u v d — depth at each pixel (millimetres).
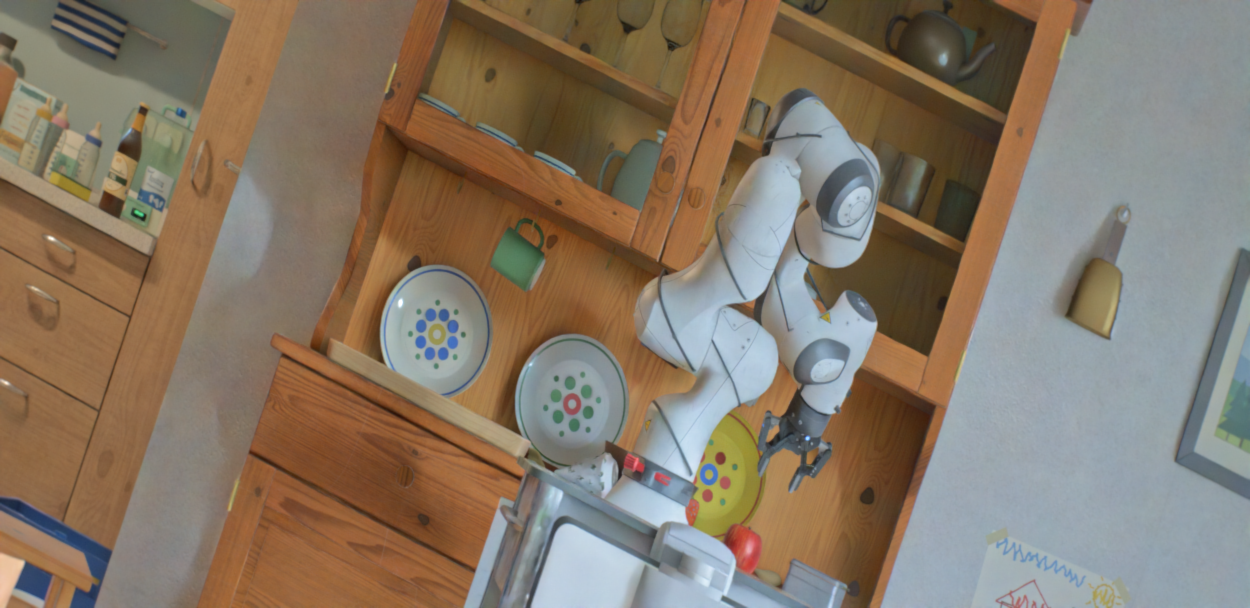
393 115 5379
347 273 5537
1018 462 5572
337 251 5714
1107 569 5542
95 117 7974
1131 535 5543
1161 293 5573
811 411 4998
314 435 5204
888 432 5568
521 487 3854
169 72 7966
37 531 4347
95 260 7358
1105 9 5624
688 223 5318
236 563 5199
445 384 5607
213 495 5698
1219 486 5535
